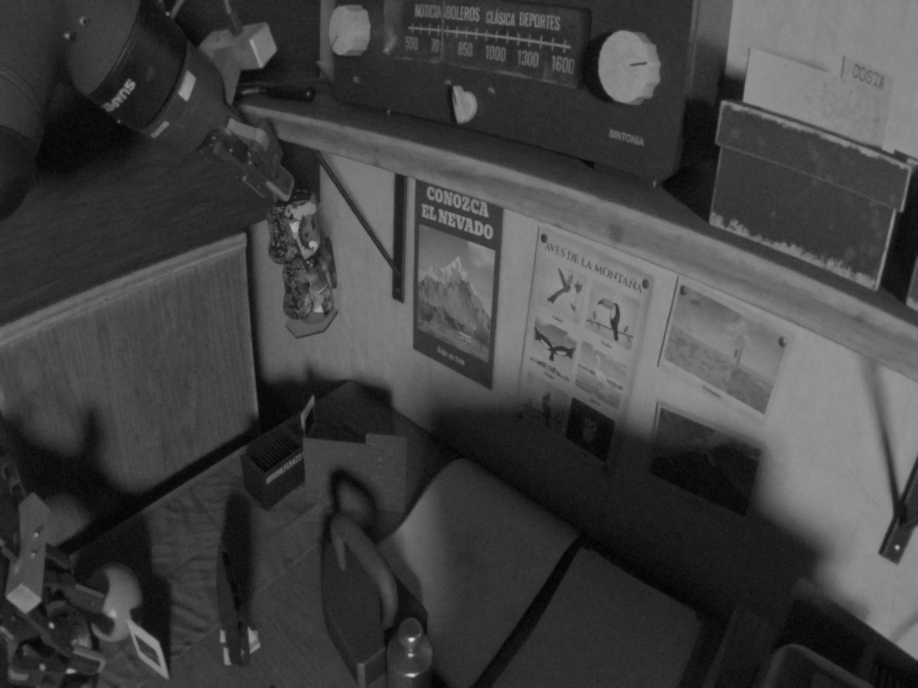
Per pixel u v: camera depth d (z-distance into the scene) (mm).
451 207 783
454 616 631
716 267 287
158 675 526
